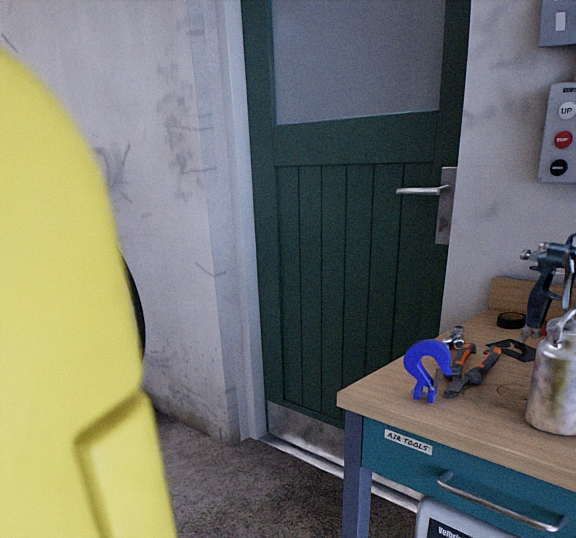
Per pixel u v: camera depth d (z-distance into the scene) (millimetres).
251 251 2024
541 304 792
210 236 1945
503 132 1103
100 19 1926
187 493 2152
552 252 752
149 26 1756
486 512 876
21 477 186
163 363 2566
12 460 181
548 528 761
